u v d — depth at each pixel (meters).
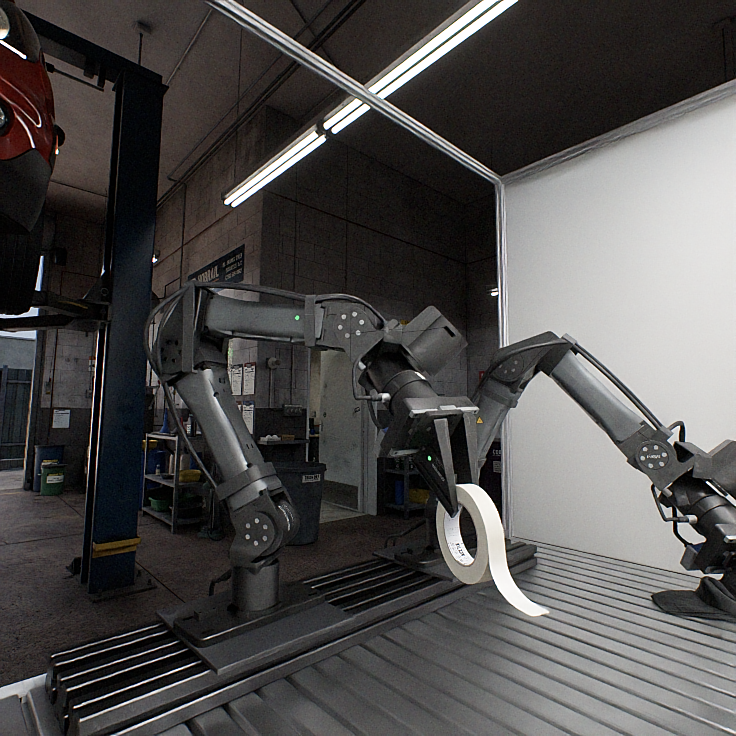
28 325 3.330
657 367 0.960
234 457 0.600
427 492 5.616
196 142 5.420
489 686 0.521
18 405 9.650
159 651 0.521
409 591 0.692
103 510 2.996
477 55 4.068
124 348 3.152
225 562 3.607
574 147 1.109
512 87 4.461
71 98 4.676
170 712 0.447
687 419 0.914
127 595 2.941
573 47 3.969
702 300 0.911
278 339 0.611
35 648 2.276
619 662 0.574
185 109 4.830
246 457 0.603
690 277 0.929
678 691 0.517
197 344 0.624
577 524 1.053
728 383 0.871
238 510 0.588
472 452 0.501
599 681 0.533
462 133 5.198
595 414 0.730
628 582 0.850
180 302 0.625
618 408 0.714
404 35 3.860
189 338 0.612
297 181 4.914
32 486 6.912
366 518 5.166
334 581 0.736
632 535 0.969
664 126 0.986
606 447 1.021
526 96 4.585
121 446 3.095
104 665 0.484
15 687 0.516
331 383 6.129
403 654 0.588
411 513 5.448
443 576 0.743
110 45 3.994
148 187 3.338
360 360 0.564
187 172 5.690
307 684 0.521
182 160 5.621
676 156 0.965
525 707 0.487
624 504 0.985
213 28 3.807
